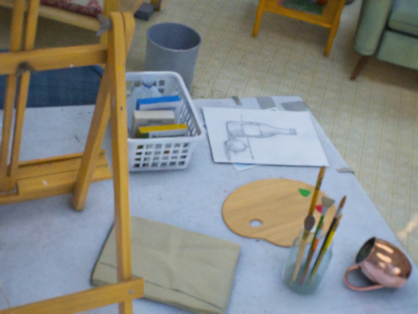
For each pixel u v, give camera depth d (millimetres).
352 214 1735
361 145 3222
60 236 1531
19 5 1088
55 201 1609
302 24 4024
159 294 1430
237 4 4085
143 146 1698
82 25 3126
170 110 1745
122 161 1214
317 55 3783
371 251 1515
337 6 3854
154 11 3868
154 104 1715
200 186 1725
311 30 3986
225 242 1565
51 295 1408
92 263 1487
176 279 1460
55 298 1233
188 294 1439
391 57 3488
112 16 1133
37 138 1767
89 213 1597
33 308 1214
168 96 1746
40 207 1587
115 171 1235
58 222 1561
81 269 1470
